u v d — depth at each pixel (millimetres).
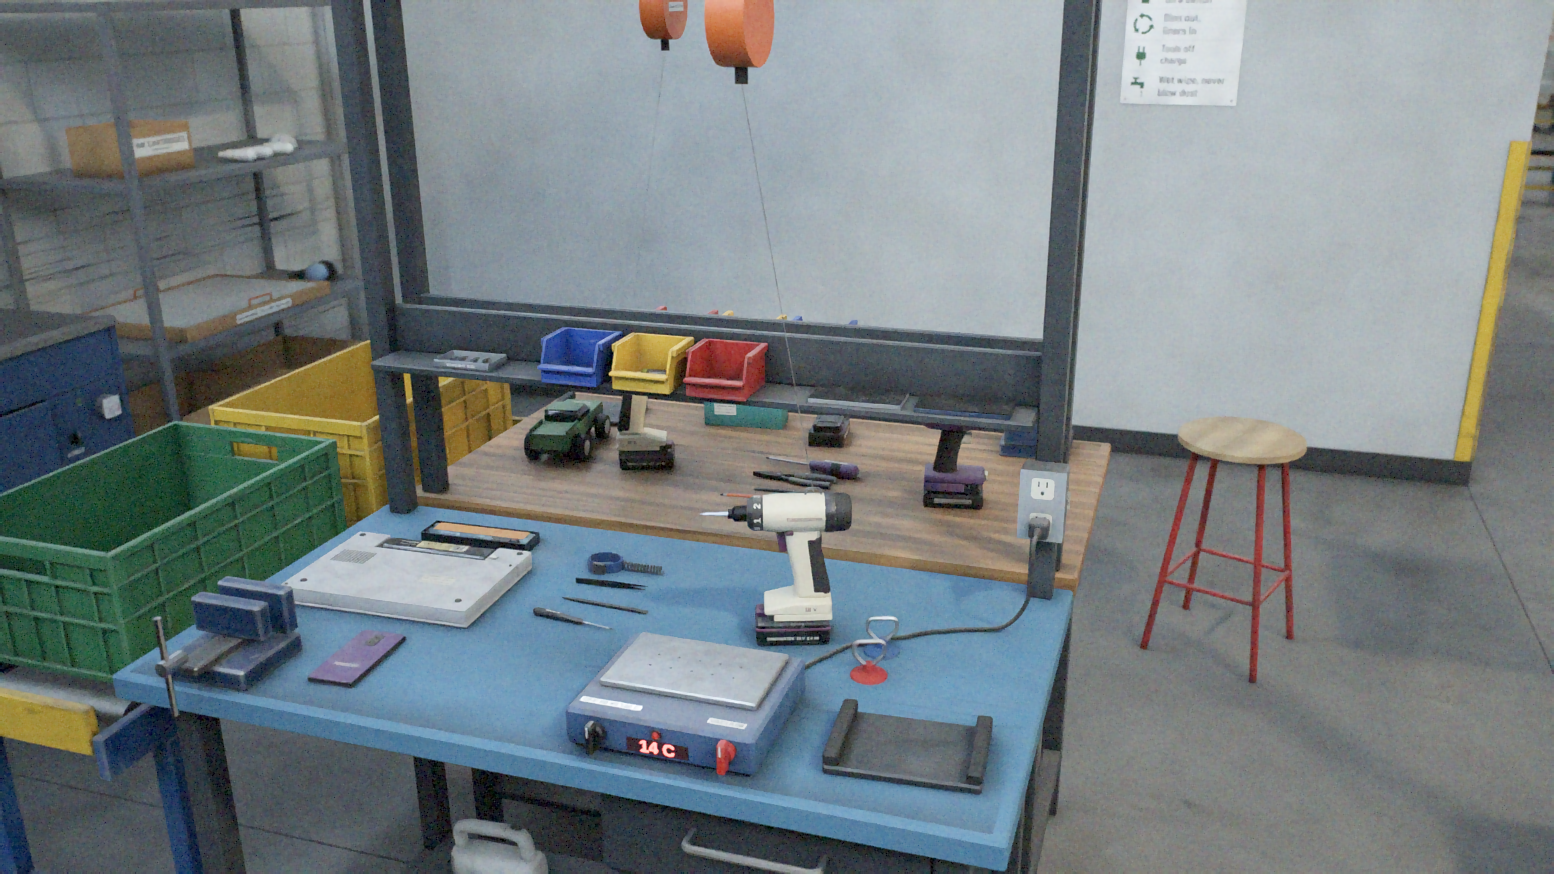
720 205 5558
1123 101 4912
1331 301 4913
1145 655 3740
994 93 5054
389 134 2313
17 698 1974
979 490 2448
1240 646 3787
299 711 1782
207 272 5404
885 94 5187
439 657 1919
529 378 2186
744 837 1671
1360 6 4569
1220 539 4512
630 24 5425
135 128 4306
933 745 1667
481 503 2499
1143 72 4857
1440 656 3723
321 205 6056
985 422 1958
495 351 2289
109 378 3949
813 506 1884
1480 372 4824
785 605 1926
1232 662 3698
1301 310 4957
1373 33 4583
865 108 5230
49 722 1967
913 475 2614
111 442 3981
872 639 1842
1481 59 4506
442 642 1963
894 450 2755
